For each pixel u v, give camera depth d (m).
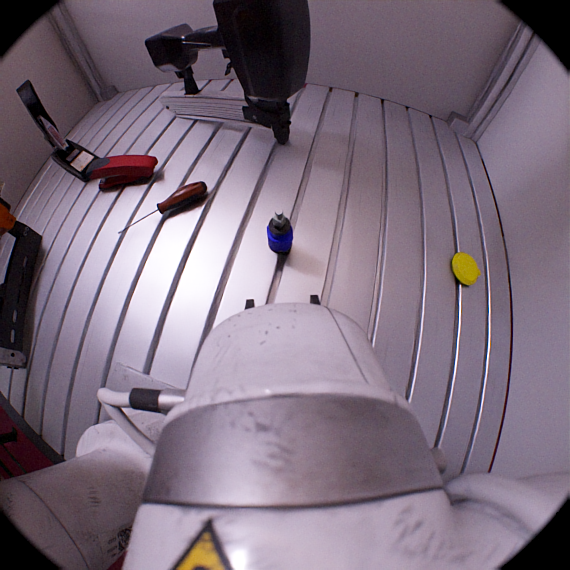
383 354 0.245
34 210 0.342
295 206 0.321
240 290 0.272
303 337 0.072
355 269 0.277
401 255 0.282
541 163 0.190
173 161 0.346
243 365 0.064
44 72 0.255
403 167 0.332
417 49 0.265
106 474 0.102
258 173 0.328
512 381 0.215
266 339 0.072
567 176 0.143
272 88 0.229
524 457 0.139
